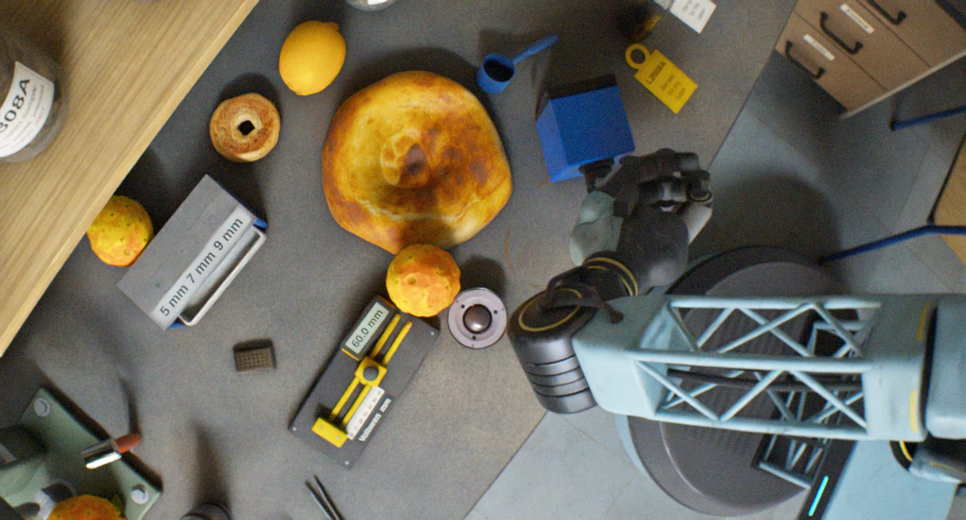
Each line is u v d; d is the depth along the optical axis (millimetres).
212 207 872
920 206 1647
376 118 902
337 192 885
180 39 535
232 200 871
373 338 860
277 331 908
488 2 951
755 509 1329
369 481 863
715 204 1730
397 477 860
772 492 1314
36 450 867
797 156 1722
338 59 907
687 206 695
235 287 923
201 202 874
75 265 952
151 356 919
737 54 901
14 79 454
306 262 919
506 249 894
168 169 959
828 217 1684
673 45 913
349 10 969
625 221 648
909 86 1707
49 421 901
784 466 1301
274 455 881
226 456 887
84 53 543
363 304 902
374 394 866
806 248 1679
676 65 908
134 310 932
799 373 390
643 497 1625
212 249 863
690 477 1349
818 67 1586
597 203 688
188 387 907
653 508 1616
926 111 1687
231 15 534
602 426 1671
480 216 868
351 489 863
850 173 1694
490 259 894
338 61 908
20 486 862
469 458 855
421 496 853
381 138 905
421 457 861
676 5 920
